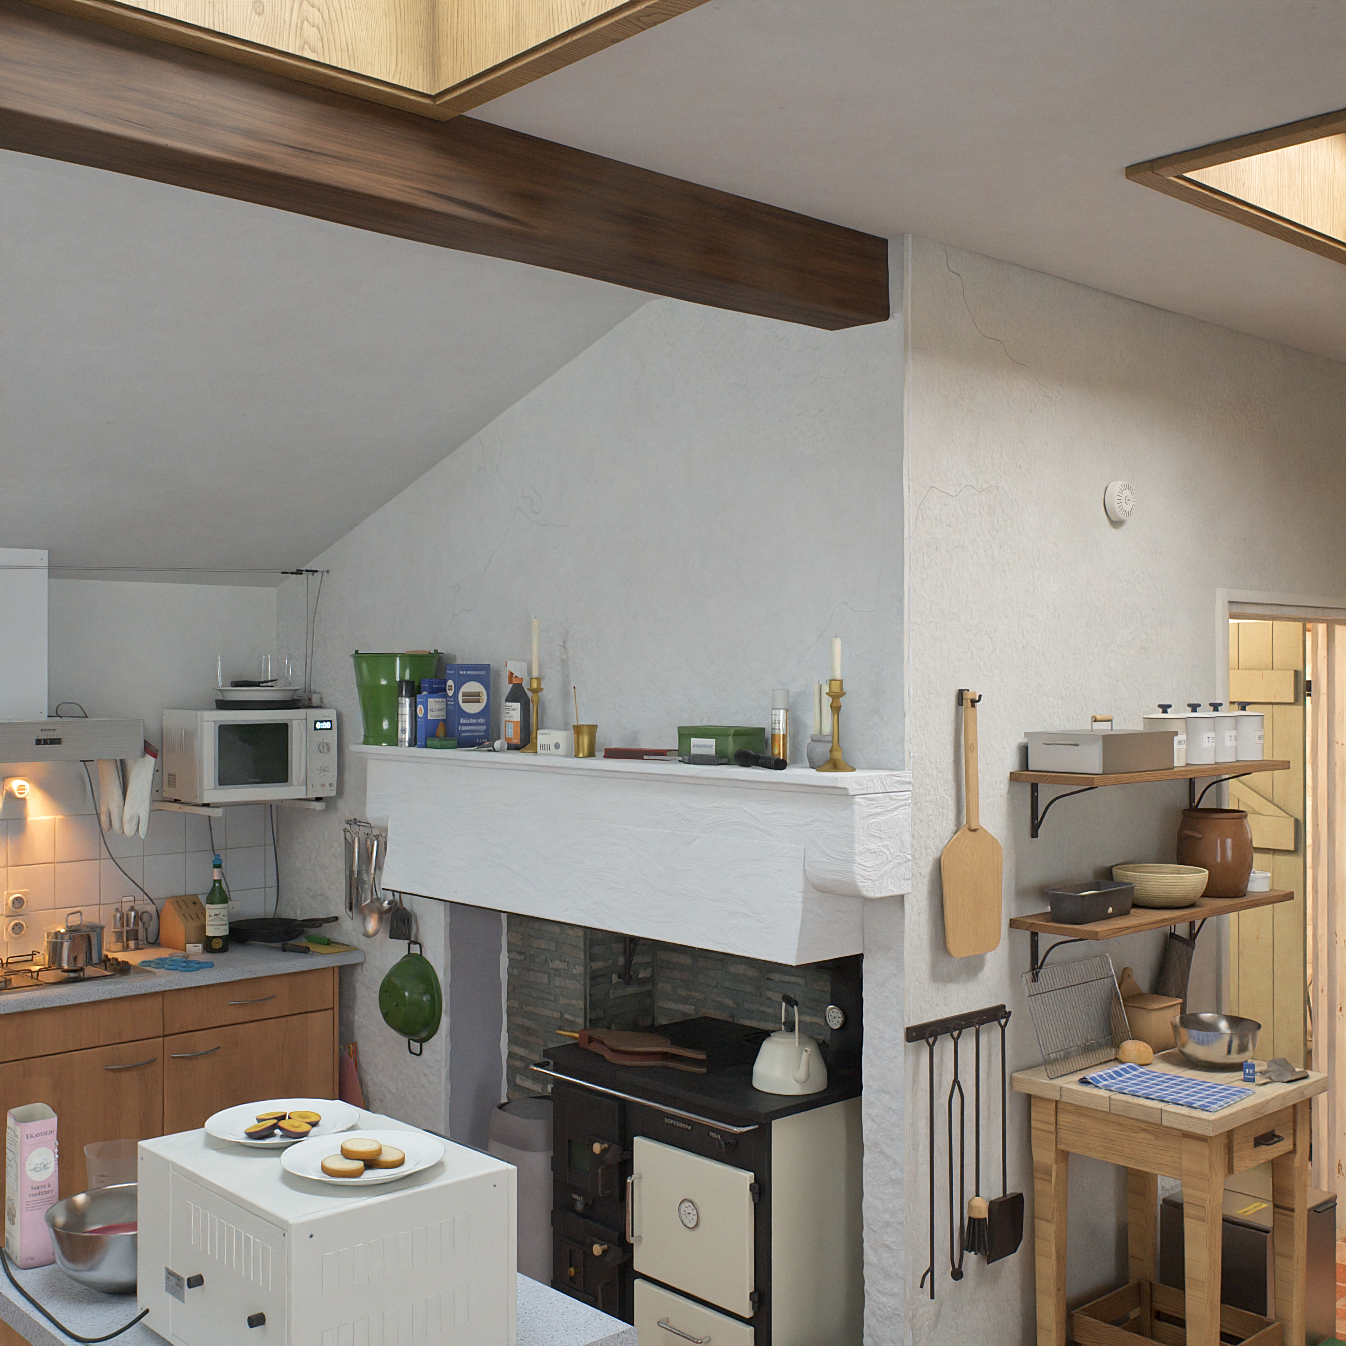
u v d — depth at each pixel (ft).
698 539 13.480
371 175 8.856
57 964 15.547
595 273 10.553
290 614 18.690
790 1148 12.439
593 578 14.530
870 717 12.052
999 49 8.295
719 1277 12.502
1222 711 14.867
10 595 16.044
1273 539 15.681
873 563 12.034
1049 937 13.023
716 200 10.695
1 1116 14.832
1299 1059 17.239
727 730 12.452
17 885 16.810
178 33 7.888
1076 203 11.031
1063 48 8.282
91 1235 7.572
